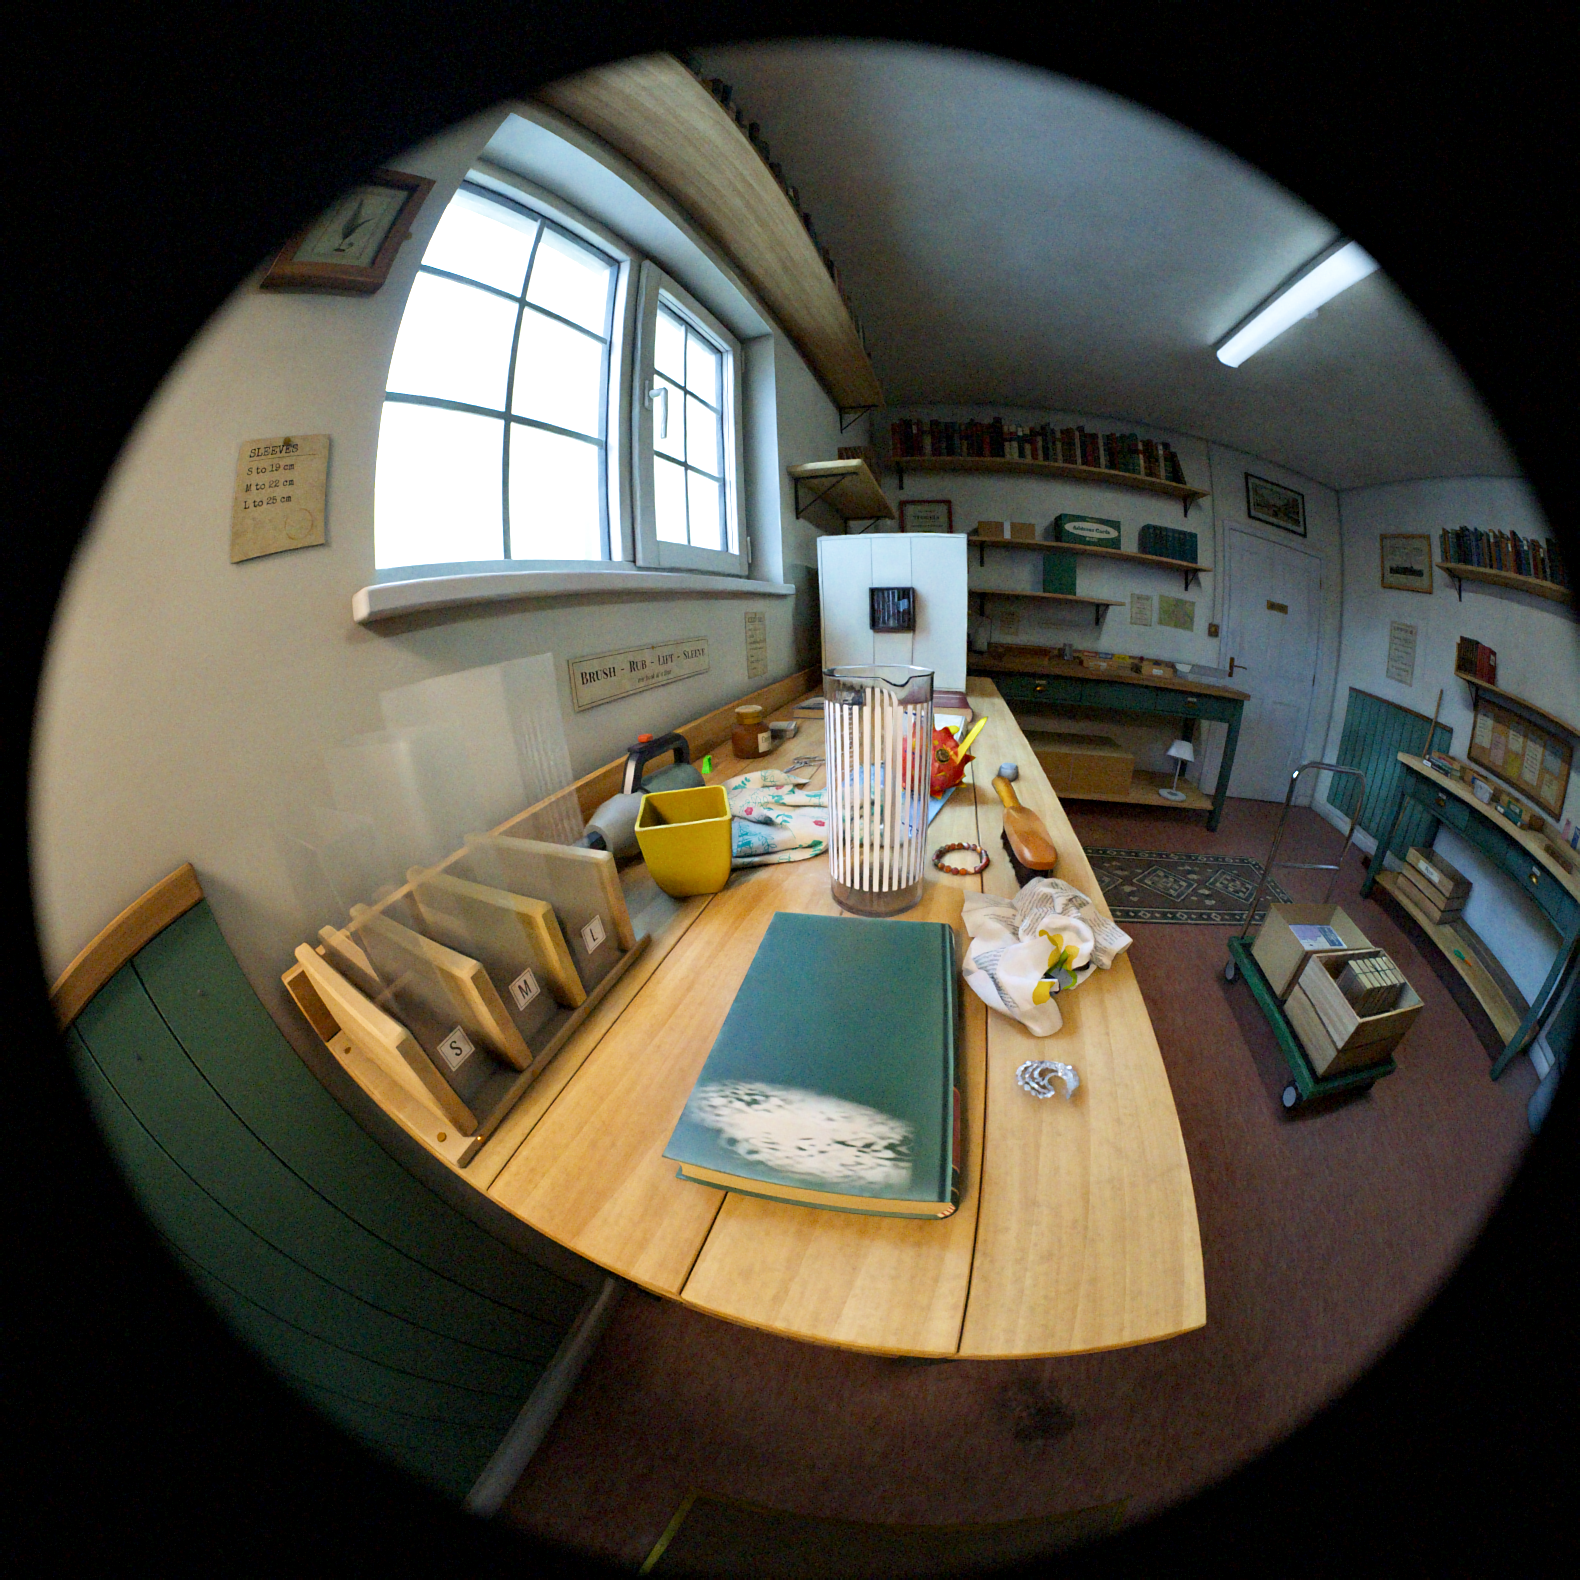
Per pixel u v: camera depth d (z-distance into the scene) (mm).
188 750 131
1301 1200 487
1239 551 2151
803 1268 157
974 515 2659
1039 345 1428
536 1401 266
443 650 386
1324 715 2324
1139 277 660
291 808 239
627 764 516
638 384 668
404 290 129
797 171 439
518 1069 242
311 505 187
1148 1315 96
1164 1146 184
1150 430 2005
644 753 528
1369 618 1640
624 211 331
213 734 154
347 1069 222
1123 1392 273
